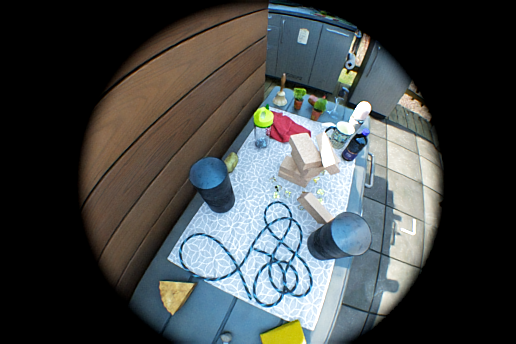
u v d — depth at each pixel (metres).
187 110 0.512
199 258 0.493
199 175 0.471
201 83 0.521
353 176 0.660
